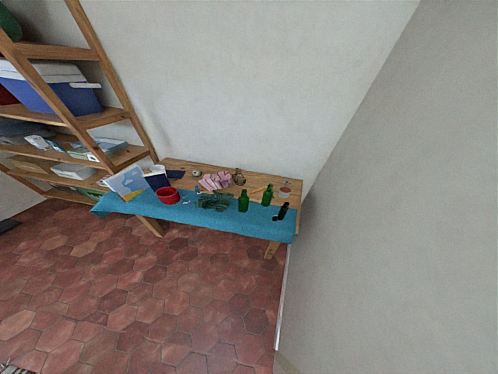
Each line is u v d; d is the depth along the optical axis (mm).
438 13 466
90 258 1357
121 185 911
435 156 338
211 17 714
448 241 268
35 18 835
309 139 1085
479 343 202
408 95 487
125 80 1001
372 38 676
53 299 1121
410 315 292
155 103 1084
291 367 713
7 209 1571
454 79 349
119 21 783
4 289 1140
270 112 992
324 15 651
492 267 210
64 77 842
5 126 1145
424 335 261
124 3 730
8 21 723
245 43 762
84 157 1152
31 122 1254
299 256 1129
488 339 196
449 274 253
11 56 625
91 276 1253
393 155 471
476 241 234
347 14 638
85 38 827
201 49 810
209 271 1361
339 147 989
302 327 727
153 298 1178
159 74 938
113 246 1455
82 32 809
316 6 637
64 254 1363
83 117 949
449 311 240
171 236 1587
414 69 496
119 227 1615
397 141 472
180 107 1074
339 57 740
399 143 461
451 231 268
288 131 1068
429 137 367
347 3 617
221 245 1559
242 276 1353
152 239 1543
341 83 815
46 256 1338
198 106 1046
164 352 971
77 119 916
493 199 229
